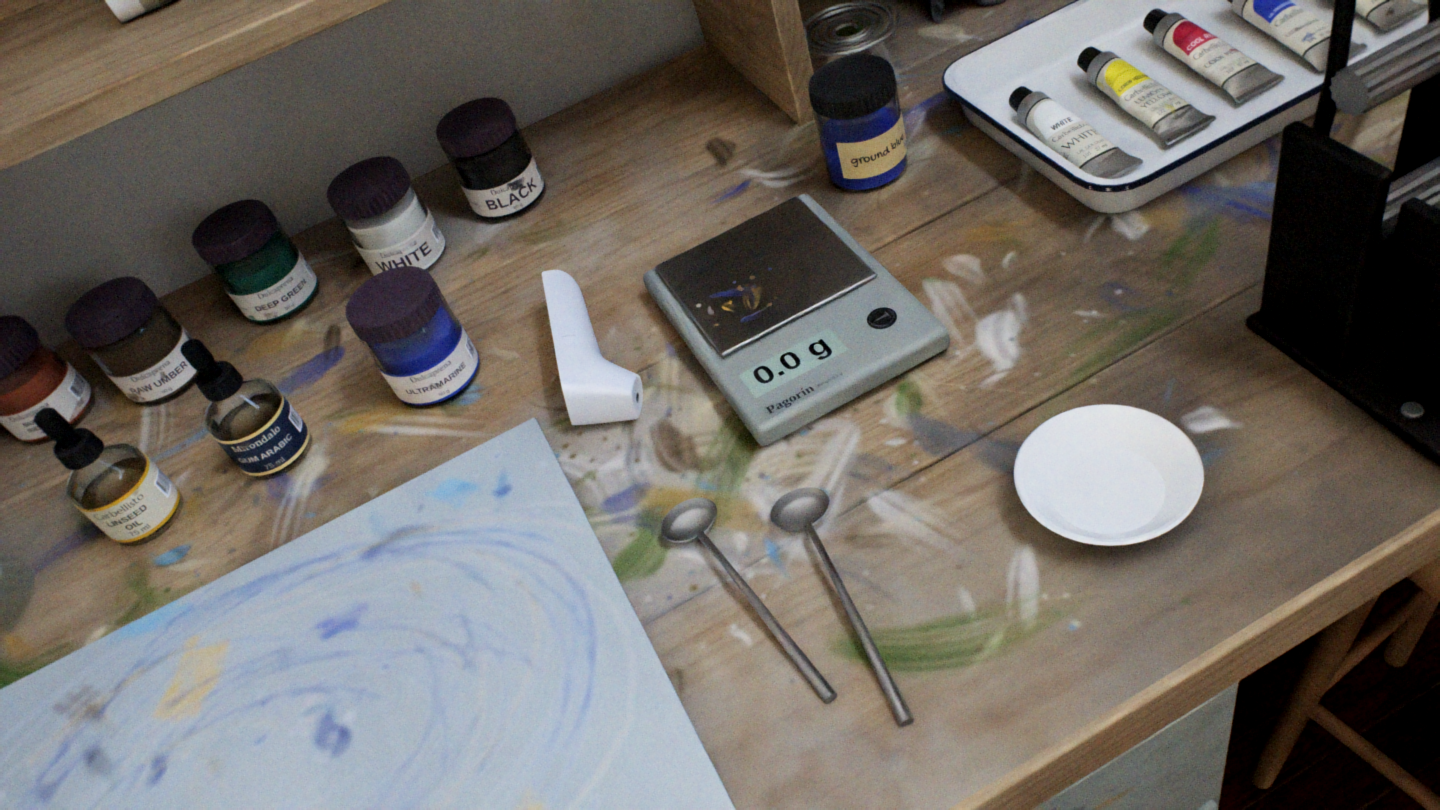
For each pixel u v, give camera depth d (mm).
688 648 568
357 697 587
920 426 632
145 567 701
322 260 895
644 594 598
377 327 687
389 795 543
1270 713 1372
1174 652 506
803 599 572
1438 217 493
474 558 635
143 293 778
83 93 633
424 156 971
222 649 632
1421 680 1356
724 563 582
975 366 654
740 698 541
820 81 760
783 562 590
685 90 945
